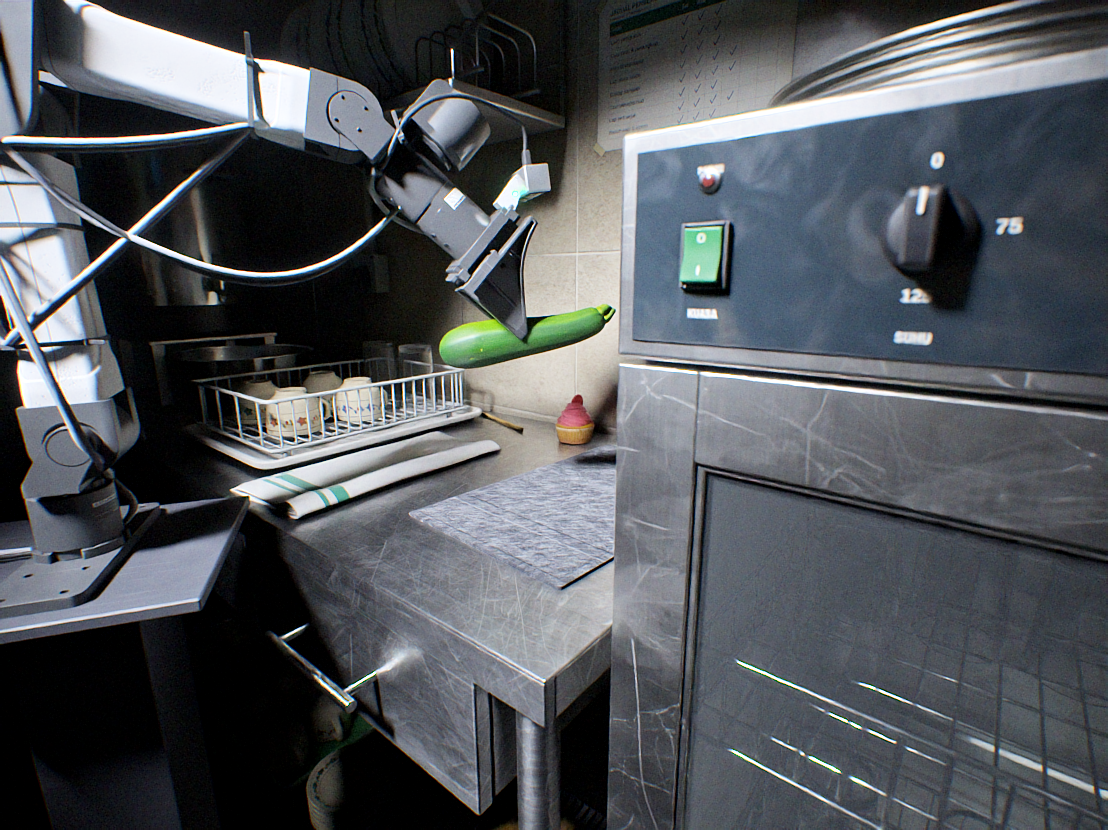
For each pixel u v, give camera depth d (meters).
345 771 1.001
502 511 0.654
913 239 0.222
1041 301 0.221
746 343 0.297
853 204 0.255
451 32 0.928
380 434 0.985
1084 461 0.223
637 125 0.848
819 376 0.304
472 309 1.152
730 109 0.759
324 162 1.385
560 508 0.662
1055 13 0.256
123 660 0.505
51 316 0.454
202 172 0.466
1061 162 0.210
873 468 0.272
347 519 0.642
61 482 0.467
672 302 0.320
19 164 0.408
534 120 0.879
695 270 0.299
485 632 0.436
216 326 1.274
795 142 0.265
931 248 0.220
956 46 0.278
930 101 0.232
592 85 0.884
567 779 1.054
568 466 0.809
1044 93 0.209
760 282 0.287
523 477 0.765
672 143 0.304
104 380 0.479
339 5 0.898
